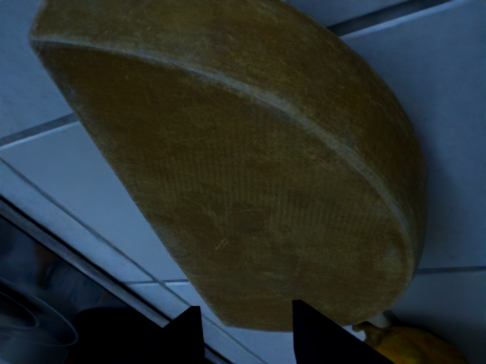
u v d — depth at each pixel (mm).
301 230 135
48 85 169
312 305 172
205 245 155
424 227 140
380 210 122
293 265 152
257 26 108
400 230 126
